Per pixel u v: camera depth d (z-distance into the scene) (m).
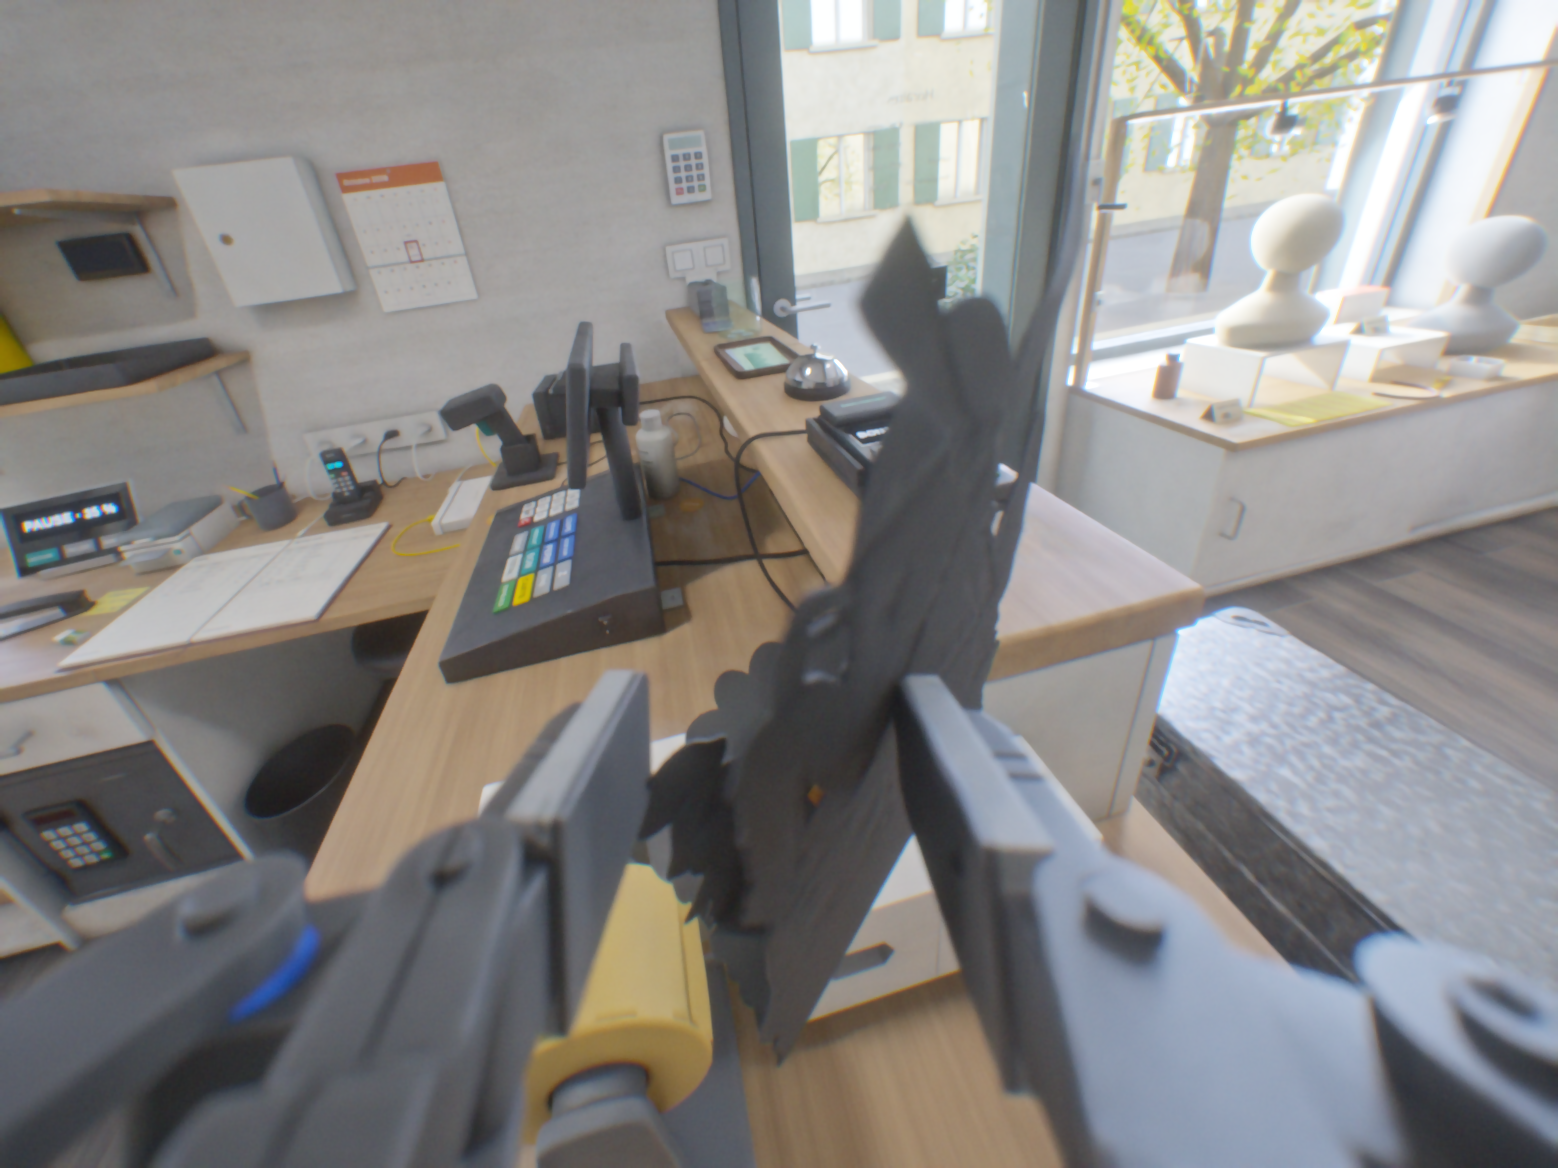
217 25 1.051
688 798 0.099
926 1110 0.251
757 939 0.138
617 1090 0.184
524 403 1.437
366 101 1.138
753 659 0.193
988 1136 0.242
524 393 1.427
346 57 1.106
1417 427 1.414
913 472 0.053
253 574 1.036
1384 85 1.452
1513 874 0.676
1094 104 1.420
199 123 1.101
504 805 0.062
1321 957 0.744
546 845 0.054
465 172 1.219
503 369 1.394
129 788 1.007
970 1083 0.257
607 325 1.402
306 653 1.346
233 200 1.094
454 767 0.447
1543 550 1.557
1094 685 0.297
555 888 0.053
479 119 1.187
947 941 0.259
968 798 0.053
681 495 0.830
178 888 1.102
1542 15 1.614
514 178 1.241
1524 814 0.732
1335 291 1.701
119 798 1.011
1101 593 0.291
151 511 1.362
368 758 0.466
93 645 0.892
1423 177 1.880
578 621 0.532
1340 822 0.750
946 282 1.531
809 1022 0.283
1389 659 1.307
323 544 1.111
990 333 0.055
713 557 0.671
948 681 0.106
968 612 0.098
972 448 0.065
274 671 1.232
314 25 1.078
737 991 0.297
